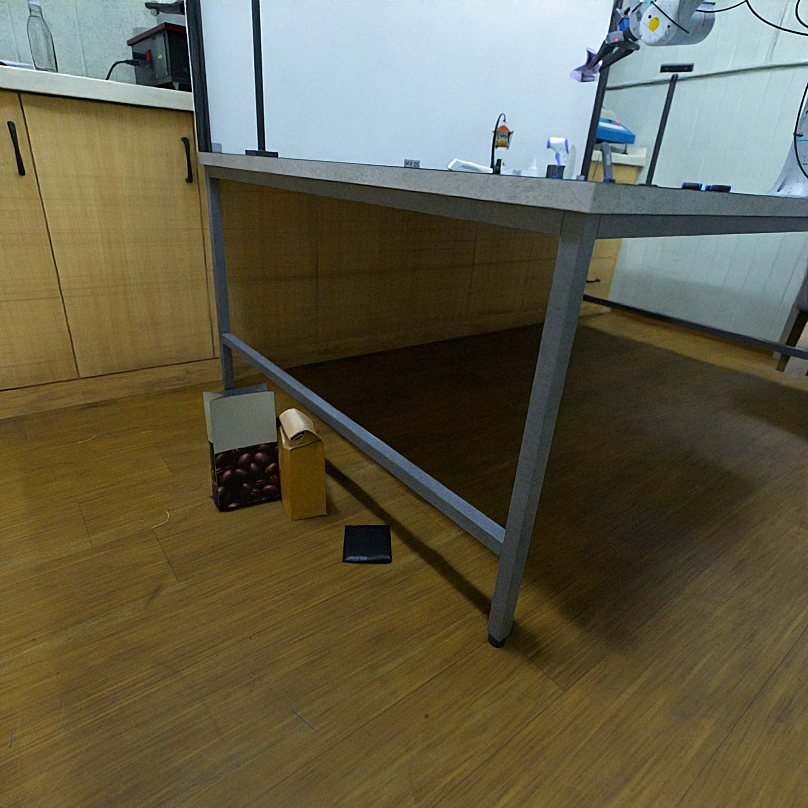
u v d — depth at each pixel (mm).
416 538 1139
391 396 1834
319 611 935
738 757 747
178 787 660
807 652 929
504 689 819
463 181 710
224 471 1137
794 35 2310
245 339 1861
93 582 959
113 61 1852
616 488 1385
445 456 1475
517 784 692
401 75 1765
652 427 1753
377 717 763
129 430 1482
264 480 1194
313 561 1050
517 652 885
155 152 1479
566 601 1000
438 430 1620
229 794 657
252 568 1020
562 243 621
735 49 2492
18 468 1273
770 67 2391
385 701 786
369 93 1717
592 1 2182
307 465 1121
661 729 777
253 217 1717
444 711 779
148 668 808
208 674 806
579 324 2950
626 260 3136
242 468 1158
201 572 1001
